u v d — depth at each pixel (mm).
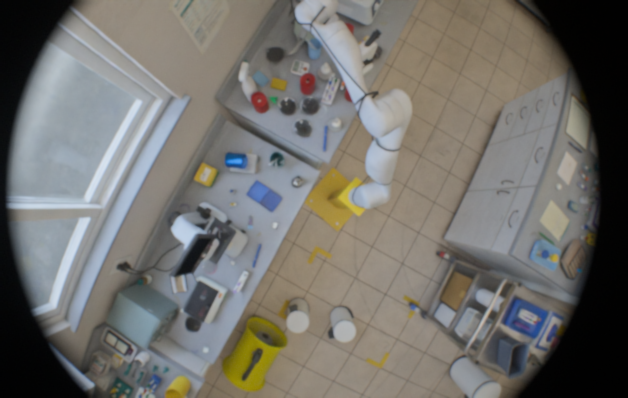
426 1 2289
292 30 1347
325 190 2192
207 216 1311
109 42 618
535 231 1286
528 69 2252
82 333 1078
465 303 1614
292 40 1344
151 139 998
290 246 2183
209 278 1403
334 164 2215
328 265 2173
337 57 600
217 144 1440
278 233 1414
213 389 2122
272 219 1418
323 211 2183
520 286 1284
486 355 1292
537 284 1620
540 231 1285
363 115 617
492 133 2221
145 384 1247
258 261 1407
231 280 1402
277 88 1319
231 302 1396
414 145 2219
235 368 1776
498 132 2026
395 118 583
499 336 1297
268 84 1333
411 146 2219
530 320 1210
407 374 2120
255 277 1403
